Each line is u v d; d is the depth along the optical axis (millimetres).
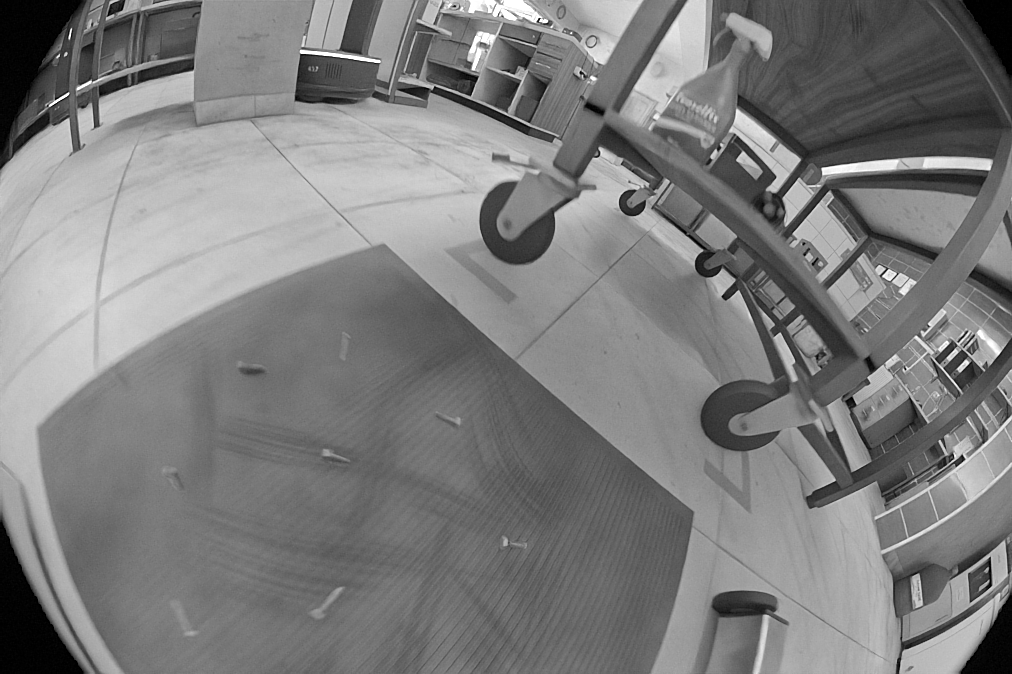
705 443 402
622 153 441
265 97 507
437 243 444
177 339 156
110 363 95
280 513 139
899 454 243
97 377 78
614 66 239
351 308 284
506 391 305
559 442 289
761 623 136
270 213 319
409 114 1112
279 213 328
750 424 344
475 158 904
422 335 306
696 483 334
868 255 2660
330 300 277
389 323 295
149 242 176
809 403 257
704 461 372
